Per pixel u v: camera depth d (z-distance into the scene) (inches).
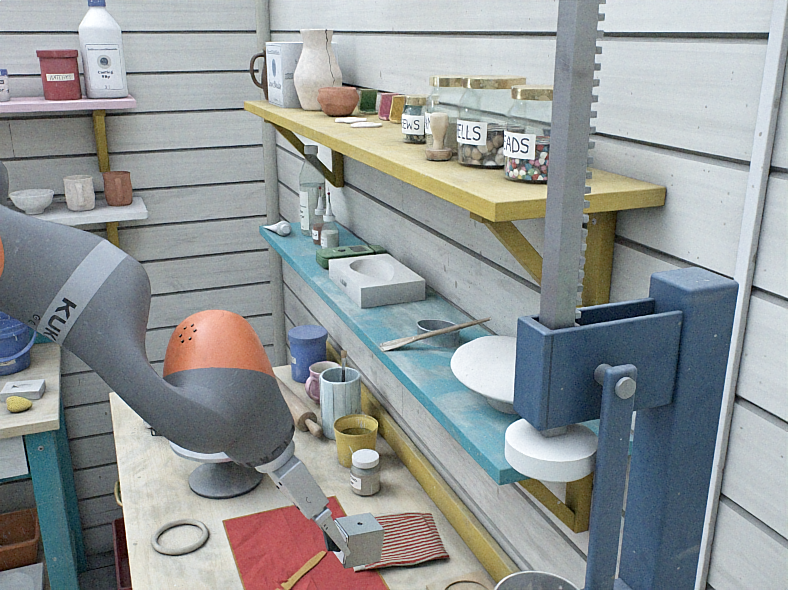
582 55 20.51
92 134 95.24
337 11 73.90
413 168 39.53
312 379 78.94
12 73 90.17
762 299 30.61
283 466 41.10
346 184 78.03
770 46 28.35
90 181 91.15
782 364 30.08
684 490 26.25
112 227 91.98
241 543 58.87
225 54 98.13
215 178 102.28
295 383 85.48
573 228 22.06
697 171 33.02
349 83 73.20
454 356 42.90
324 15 77.74
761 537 32.16
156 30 94.40
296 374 85.52
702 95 32.23
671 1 33.23
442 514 62.38
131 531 60.36
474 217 36.27
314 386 79.89
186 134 99.29
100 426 106.58
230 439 36.91
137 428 75.93
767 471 31.43
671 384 24.81
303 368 84.86
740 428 32.51
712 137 32.00
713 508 34.18
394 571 55.85
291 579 54.77
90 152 95.77
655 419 25.98
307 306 98.49
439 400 42.93
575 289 22.73
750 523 32.63
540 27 42.63
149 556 57.49
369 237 73.21
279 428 39.67
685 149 33.57
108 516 110.95
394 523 60.69
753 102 29.85
